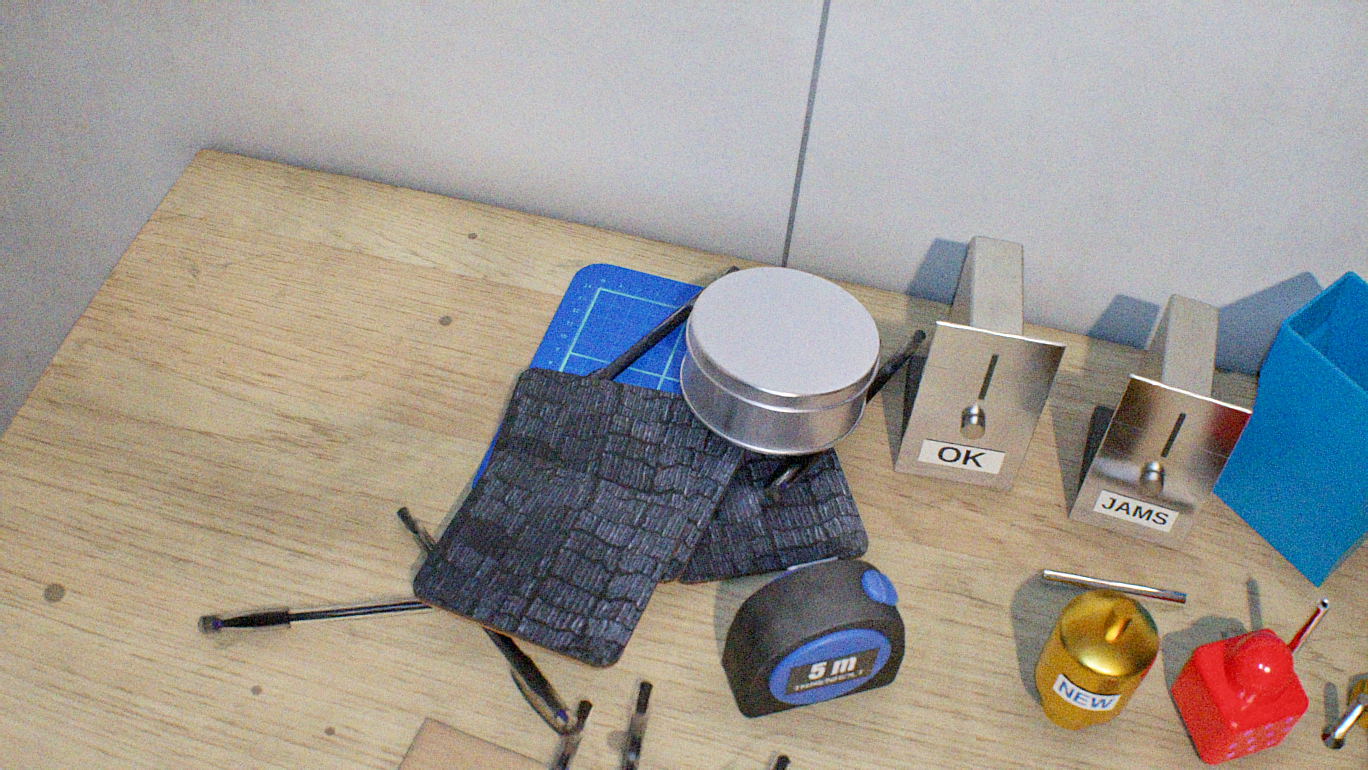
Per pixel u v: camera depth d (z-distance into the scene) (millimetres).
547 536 638
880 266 798
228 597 631
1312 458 651
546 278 786
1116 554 689
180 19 778
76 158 881
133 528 650
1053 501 708
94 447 680
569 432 687
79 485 664
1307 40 631
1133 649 575
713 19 707
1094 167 717
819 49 705
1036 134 711
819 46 704
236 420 701
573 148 787
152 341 731
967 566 678
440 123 795
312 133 821
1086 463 712
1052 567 681
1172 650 652
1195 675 607
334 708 599
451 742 588
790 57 713
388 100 791
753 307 700
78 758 566
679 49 725
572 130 778
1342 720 608
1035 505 706
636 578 626
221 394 711
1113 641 576
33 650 599
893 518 694
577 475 665
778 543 671
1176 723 625
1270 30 633
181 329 739
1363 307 665
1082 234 749
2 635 601
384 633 627
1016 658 644
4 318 1027
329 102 801
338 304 760
